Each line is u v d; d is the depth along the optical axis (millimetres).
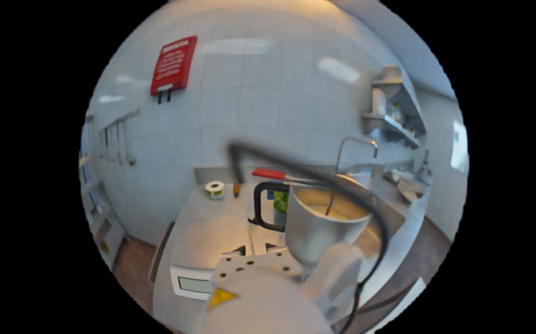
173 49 246
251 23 331
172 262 132
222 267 80
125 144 352
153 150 455
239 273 60
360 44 466
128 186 433
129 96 255
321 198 229
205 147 545
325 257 58
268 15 314
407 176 794
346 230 99
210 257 182
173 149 492
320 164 720
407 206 380
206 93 454
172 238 239
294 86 542
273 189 175
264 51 434
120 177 381
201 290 114
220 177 597
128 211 470
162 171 510
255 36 382
